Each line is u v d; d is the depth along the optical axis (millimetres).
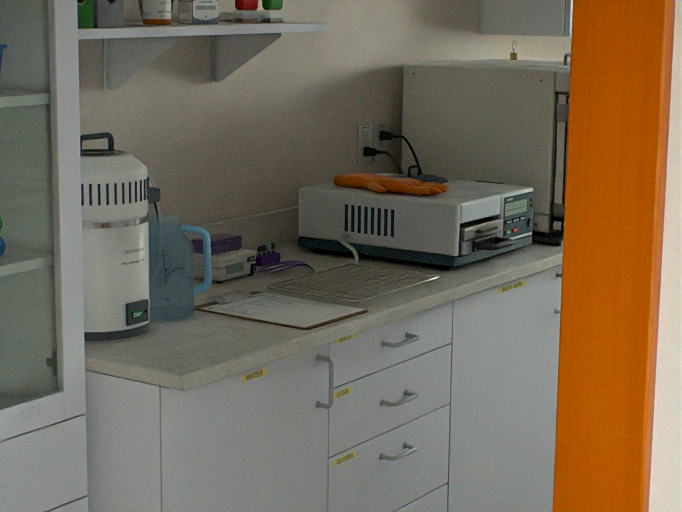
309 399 3026
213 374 2685
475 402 3634
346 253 3825
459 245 3588
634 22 977
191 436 2717
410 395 3335
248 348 2816
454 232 3564
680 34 977
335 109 4078
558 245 3961
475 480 3682
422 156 4257
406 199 3632
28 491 2620
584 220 1019
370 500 3272
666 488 1031
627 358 1016
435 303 3333
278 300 3225
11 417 2565
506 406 3779
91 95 3277
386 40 4253
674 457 1024
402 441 3360
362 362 3179
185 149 3566
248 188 3791
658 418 1027
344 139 4132
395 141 4356
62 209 2611
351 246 3682
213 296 3199
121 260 2834
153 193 3003
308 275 3443
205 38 3581
